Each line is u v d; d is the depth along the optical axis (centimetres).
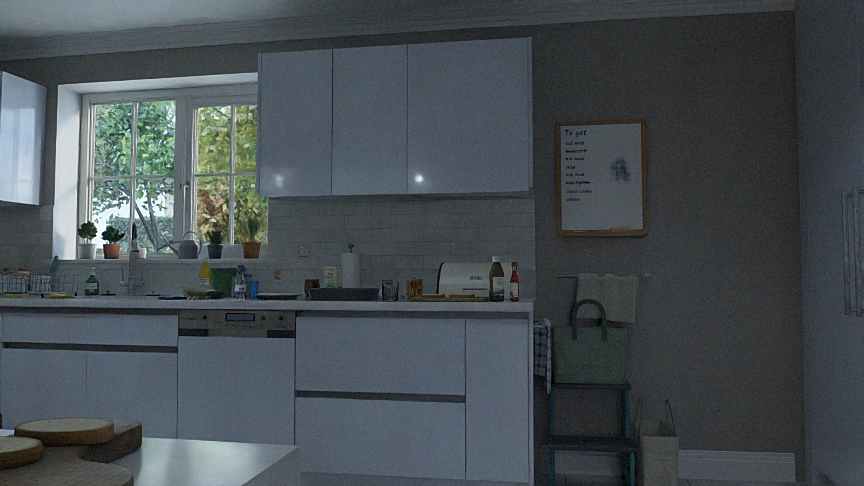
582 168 353.4
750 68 342.3
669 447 300.9
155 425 324.2
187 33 391.3
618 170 350.2
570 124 354.7
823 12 303.4
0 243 411.5
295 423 312.2
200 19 376.0
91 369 331.4
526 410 294.6
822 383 302.2
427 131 333.6
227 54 392.0
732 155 341.8
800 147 332.9
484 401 297.9
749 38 343.0
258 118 349.2
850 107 271.1
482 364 298.8
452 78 332.7
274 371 315.0
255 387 316.2
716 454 335.7
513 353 296.7
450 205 364.6
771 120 339.4
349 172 339.5
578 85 356.7
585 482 332.0
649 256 346.5
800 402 330.9
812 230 313.1
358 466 306.2
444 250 364.0
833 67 286.9
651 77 350.5
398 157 335.5
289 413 312.8
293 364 313.6
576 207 353.0
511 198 359.2
